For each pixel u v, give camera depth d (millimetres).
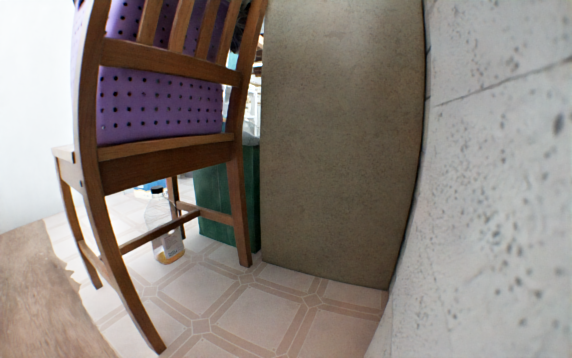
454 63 135
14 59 411
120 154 279
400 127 466
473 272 82
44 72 617
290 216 635
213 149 523
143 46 257
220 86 505
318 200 590
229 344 388
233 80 504
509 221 61
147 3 225
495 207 75
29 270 375
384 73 449
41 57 567
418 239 217
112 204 1069
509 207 63
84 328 303
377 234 546
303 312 504
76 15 227
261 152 623
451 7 118
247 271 662
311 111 539
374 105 477
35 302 284
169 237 636
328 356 370
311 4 463
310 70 514
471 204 101
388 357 186
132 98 295
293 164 593
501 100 71
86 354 243
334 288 597
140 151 316
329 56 487
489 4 64
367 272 582
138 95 304
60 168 332
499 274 60
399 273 276
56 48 636
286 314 495
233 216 645
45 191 749
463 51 113
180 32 311
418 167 481
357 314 491
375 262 566
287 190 619
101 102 252
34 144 656
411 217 489
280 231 662
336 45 473
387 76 448
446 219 139
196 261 684
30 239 527
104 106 257
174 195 750
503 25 58
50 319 269
